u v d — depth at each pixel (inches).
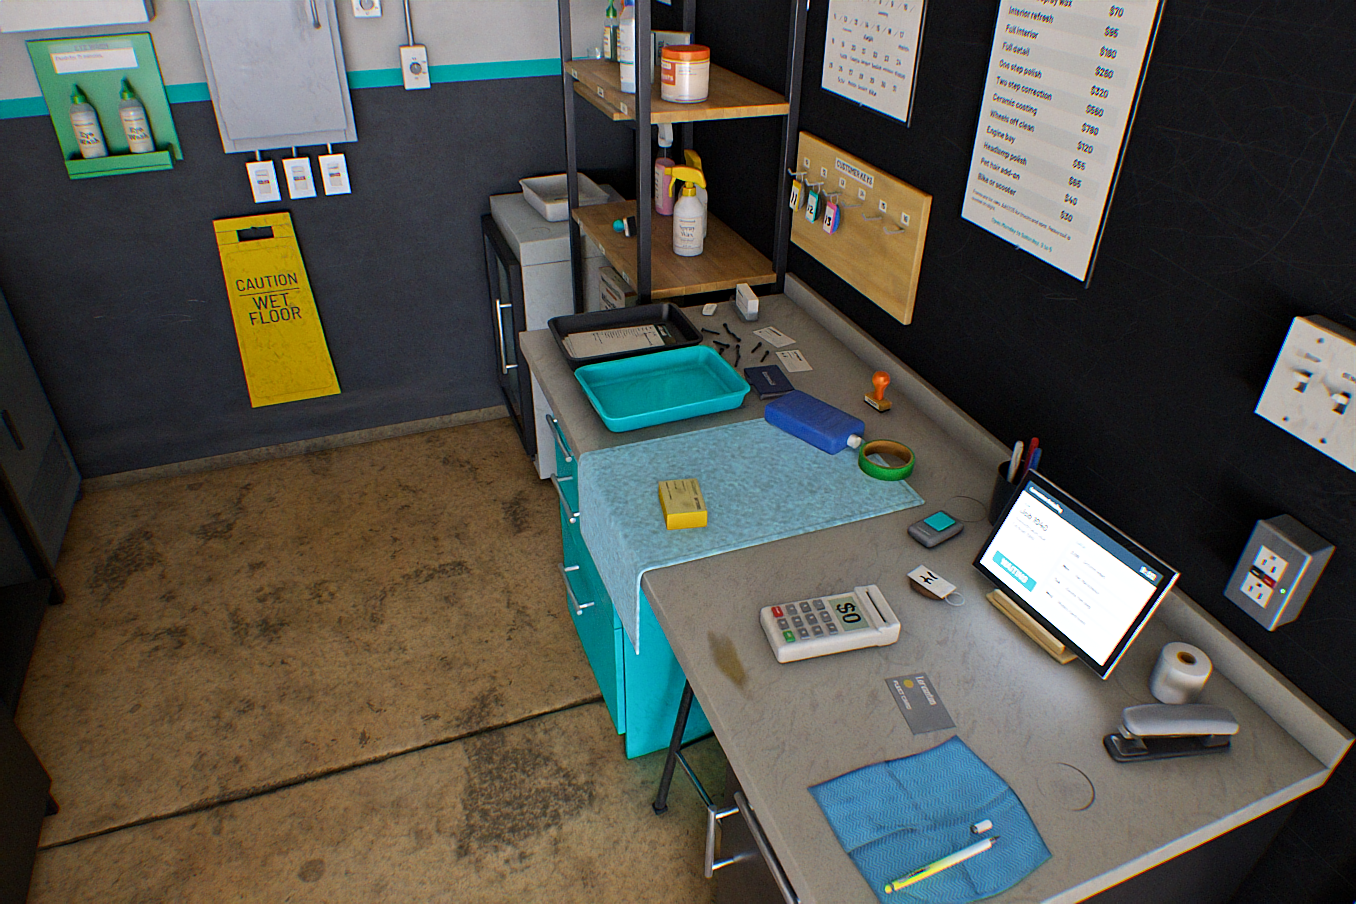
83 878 68.71
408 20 96.37
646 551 49.61
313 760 79.02
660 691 76.43
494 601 96.83
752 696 41.31
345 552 103.14
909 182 60.36
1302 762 38.33
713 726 41.22
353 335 114.14
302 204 103.32
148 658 88.60
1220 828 36.40
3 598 89.67
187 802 74.95
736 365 68.28
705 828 74.28
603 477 55.46
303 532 106.05
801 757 38.51
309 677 87.16
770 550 50.20
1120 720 38.26
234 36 88.12
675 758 70.88
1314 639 38.30
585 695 86.11
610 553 53.59
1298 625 38.94
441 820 74.36
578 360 65.61
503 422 127.67
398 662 89.13
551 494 113.39
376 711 83.87
